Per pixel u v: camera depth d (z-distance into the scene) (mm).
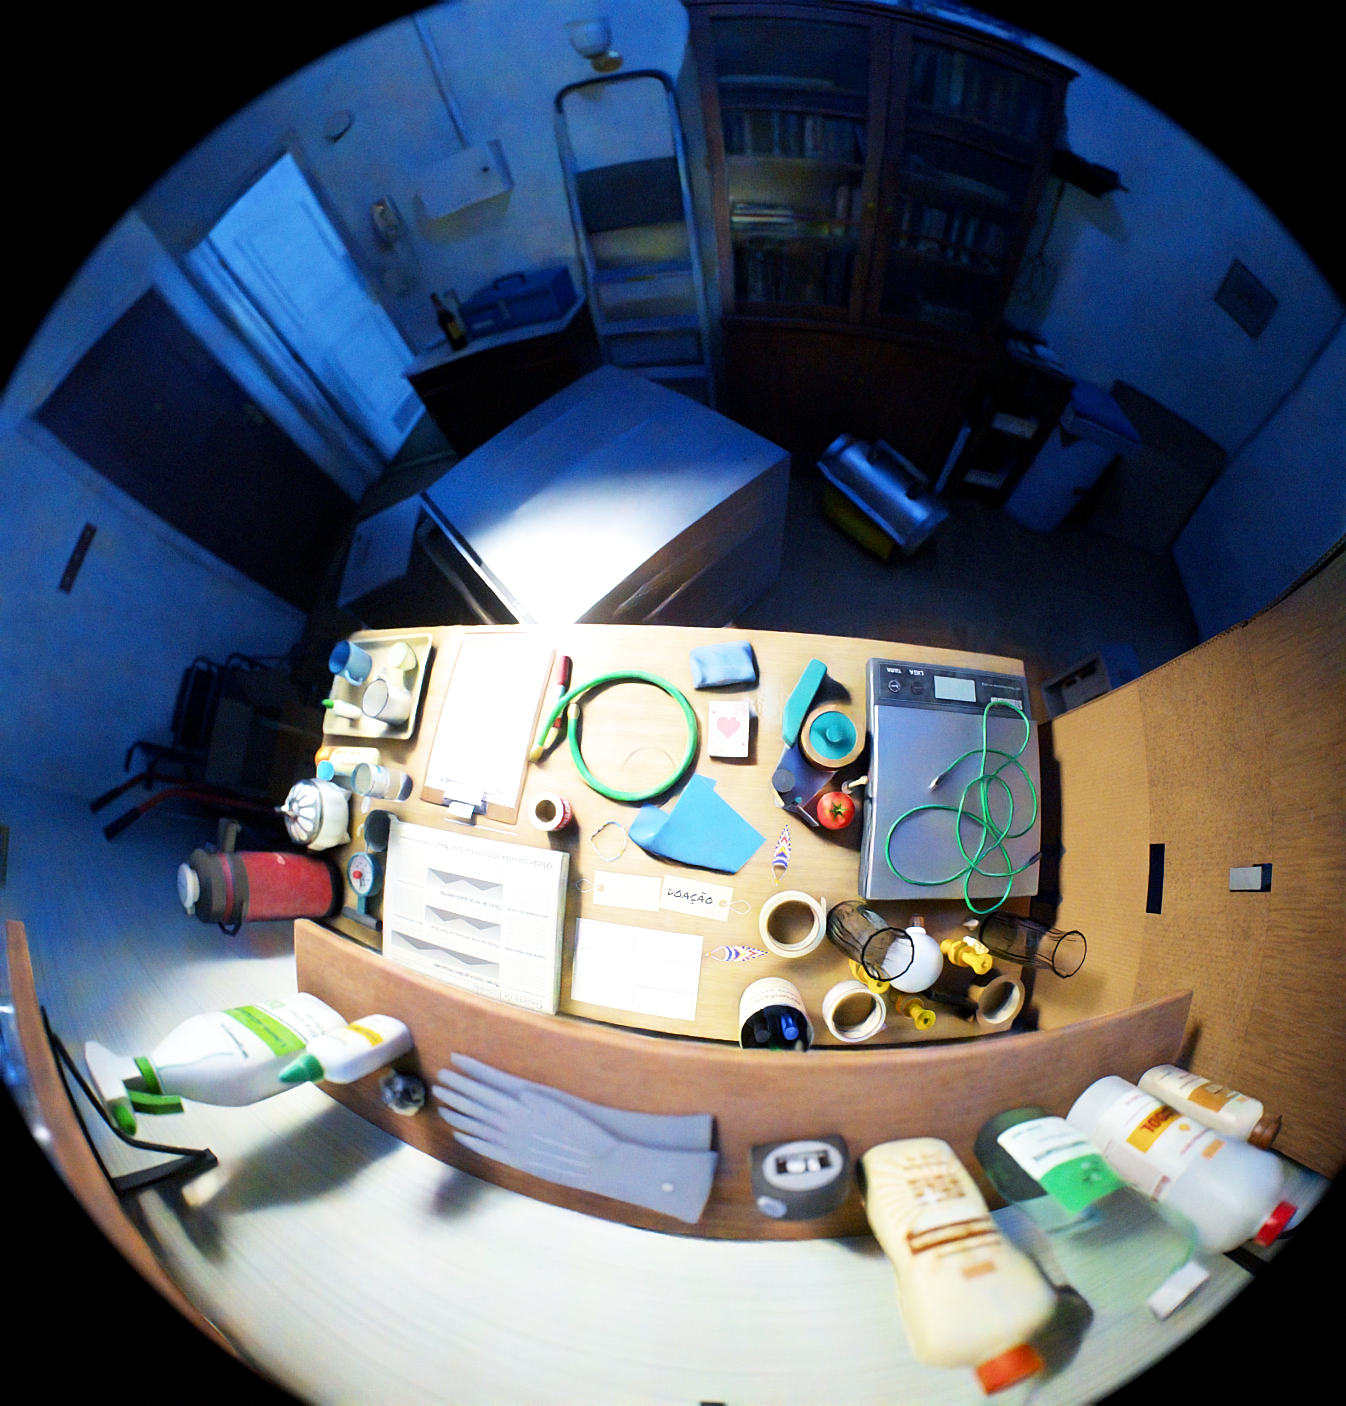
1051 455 1188
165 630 950
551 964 623
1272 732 198
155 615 877
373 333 1477
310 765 1031
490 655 799
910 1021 584
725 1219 219
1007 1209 182
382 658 834
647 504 976
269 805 888
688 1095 255
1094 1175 105
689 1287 154
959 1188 153
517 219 733
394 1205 164
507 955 632
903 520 1313
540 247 876
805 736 658
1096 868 512
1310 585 116
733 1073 257
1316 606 113
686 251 937
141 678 846
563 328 1049
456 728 770
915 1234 125
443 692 798
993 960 590
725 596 1383
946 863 588
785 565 1615
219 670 979
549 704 767
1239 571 973
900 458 1196
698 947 648
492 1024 278
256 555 1408
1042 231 471
